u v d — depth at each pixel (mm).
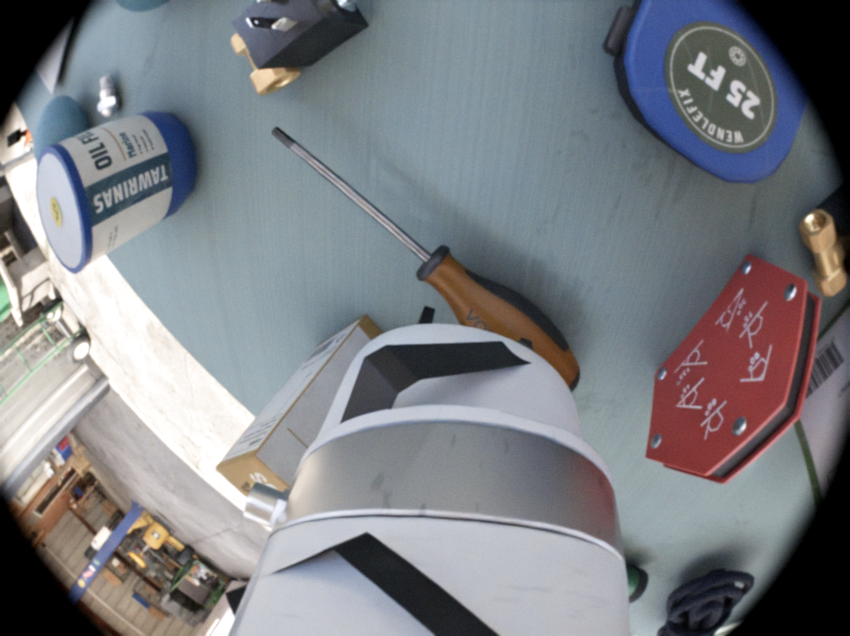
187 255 267
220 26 168
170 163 193
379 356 80
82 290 2009
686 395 154
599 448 233
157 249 277
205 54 180
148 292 311
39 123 188
